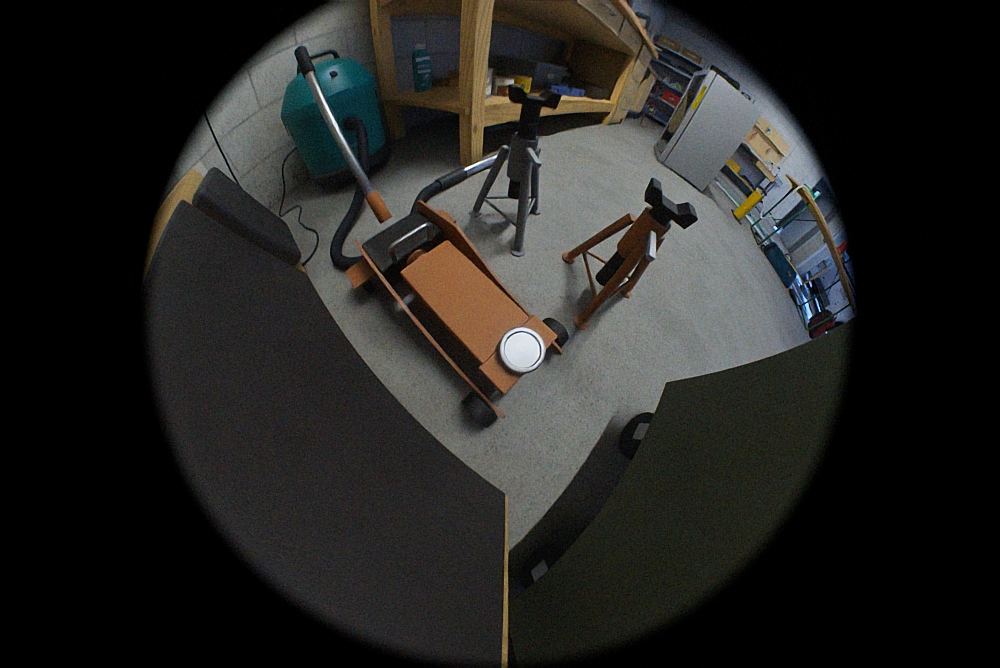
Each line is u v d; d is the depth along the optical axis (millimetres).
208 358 64
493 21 458
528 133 295
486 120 522
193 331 56
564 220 571
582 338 425
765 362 109
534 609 91
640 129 1563
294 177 529
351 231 482
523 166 341
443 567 90
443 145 718
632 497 164
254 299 160
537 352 266
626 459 327
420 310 412
